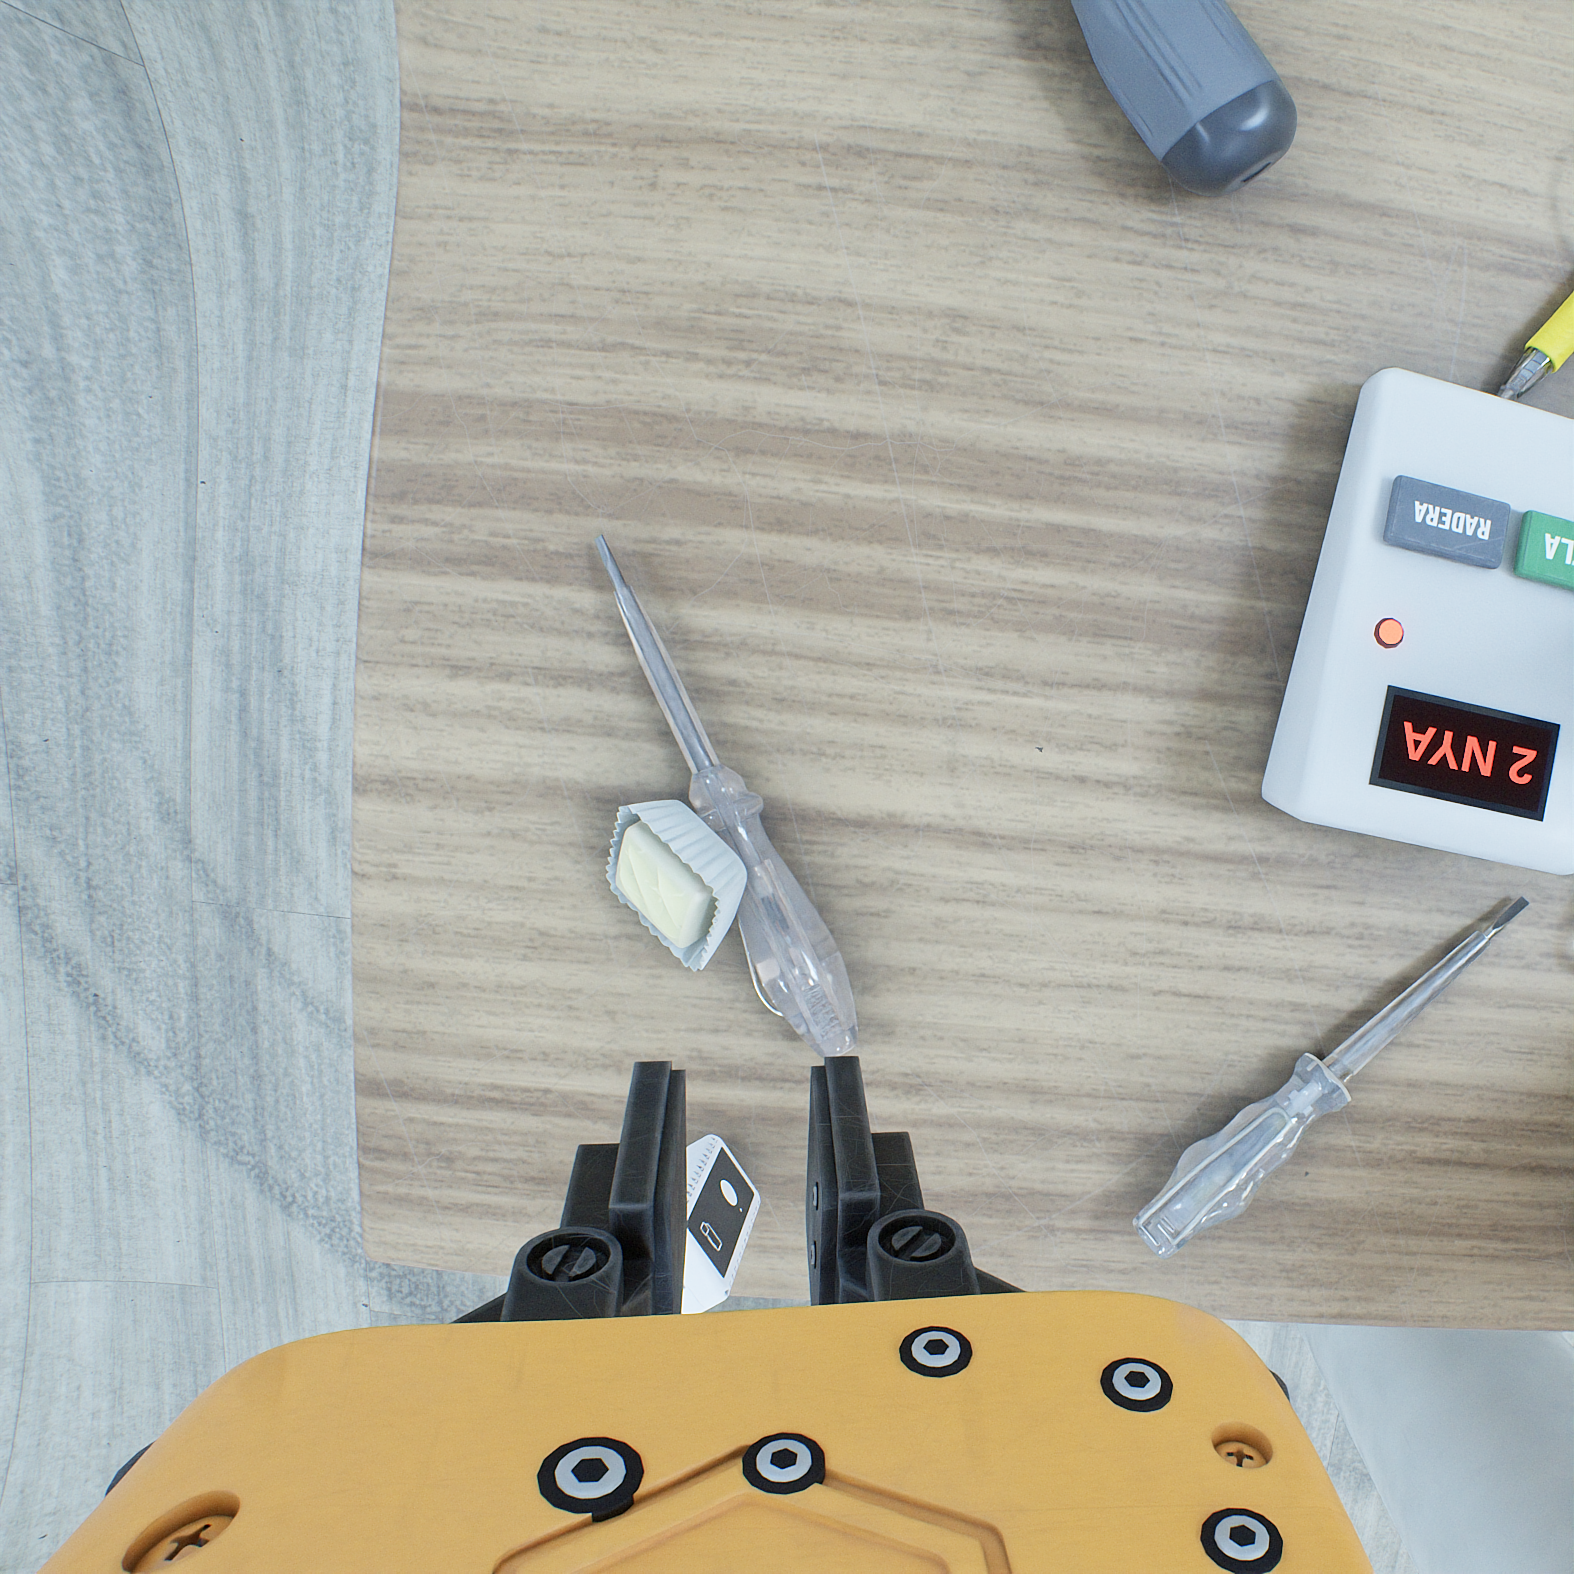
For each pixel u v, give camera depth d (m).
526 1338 0.105
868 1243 0.147
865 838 0.317
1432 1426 0.644
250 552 1.124
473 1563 0.082
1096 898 0.327
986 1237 0.343
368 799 0.302
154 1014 1.200
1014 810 0.320
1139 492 0.308
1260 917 0.333
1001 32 0.282
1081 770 0.320
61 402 1.080
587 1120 0.324
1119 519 0.309
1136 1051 0.337
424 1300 1.293
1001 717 0.315
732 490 0.297
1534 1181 0.358
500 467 0.290
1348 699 0.285
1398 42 0.292
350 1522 0.083
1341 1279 0.358
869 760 0.314
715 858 0.286
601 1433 0.096
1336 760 0.284
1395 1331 0.723
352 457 1.120
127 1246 1.244
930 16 0.280
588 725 0.305
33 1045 1.192
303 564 1.134
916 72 0.282
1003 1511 0.094
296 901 1.196
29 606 1.110
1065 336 0.299
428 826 0.305
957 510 0.304
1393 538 0.282
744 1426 0.099
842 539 0.302
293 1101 1.235
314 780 1.175
